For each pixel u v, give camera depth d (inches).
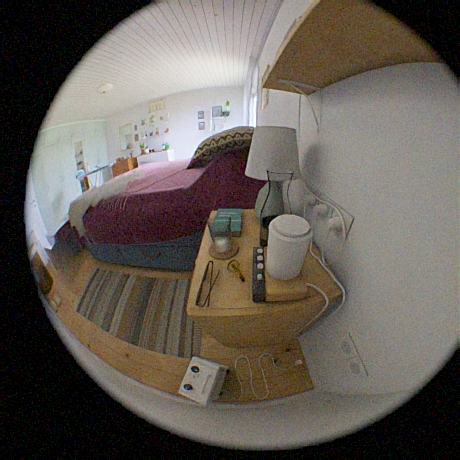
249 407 7.59
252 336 15.12
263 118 54.12
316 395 8.53
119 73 22.92
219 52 42.98
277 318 11.81
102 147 82.97
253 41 35.33
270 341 19.49
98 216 21.04
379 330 6.76
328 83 11.26
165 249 32.12
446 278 2.57
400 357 3.07
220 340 15.26
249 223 22.91
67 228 18.27
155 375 9.58
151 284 31.33
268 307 10.82
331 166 15.34
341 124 12.10
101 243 24.59
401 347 3.65
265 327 13.12
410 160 5.62
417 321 3.58
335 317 13.66
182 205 26.35
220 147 28.15
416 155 5.02
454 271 2.08
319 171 18.16
